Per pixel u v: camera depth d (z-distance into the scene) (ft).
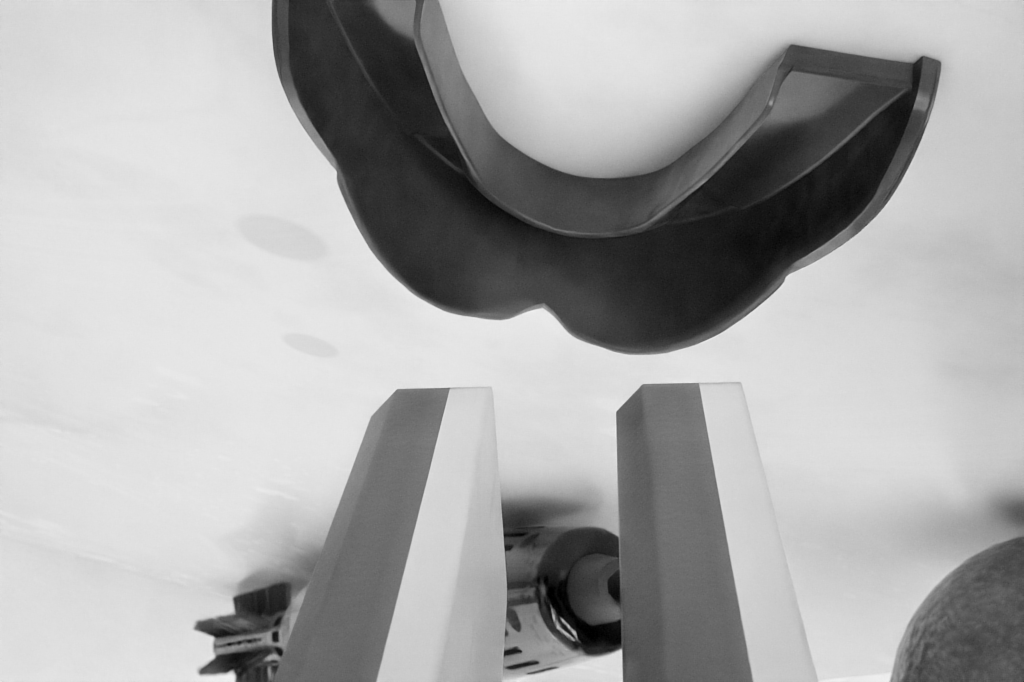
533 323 0.669
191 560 1.576
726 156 0.436
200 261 0.699
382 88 0.479
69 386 0.989
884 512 0.808
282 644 1.400
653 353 0.511
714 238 0.505
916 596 0.962
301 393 0.870
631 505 0.271
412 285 0.512
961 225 0.490
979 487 0.731
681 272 0.513
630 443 0.296
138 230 0.680
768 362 0.644
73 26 0.511
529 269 0.533
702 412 0.300
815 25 0.405
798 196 0.466
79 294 0.793
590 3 0.420
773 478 0.800
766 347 0.628
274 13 0.421
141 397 0.970
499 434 0.850
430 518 0.262
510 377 0.749
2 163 0.644
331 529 0.272
